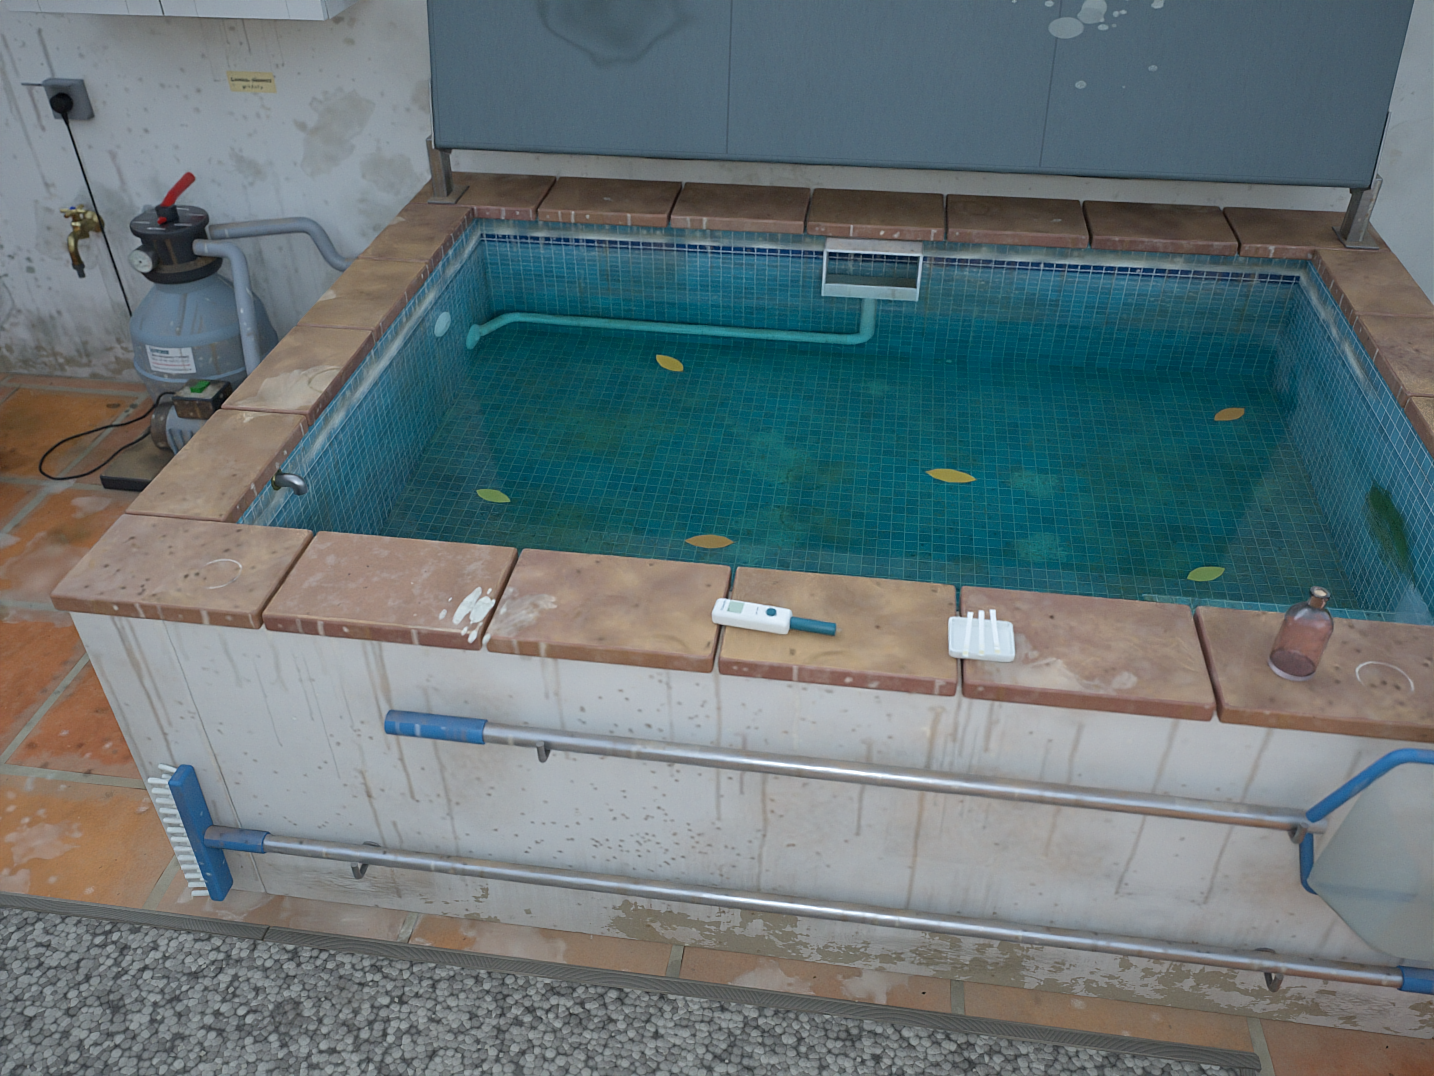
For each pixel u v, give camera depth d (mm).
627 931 1785
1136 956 1585
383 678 1528
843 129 2276
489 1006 1709
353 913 1843
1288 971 1556
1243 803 1405
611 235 2567
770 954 1767
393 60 2560
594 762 1566
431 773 1629
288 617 1460
